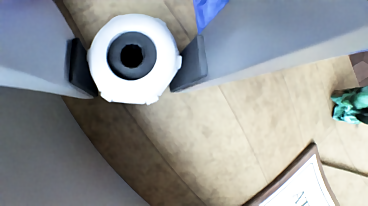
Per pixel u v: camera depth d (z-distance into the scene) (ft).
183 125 0.275
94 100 0.242
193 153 0.283
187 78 0.169
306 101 0.338
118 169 0.258
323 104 0.358
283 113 0.320
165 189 0.279
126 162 0.260
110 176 0.221
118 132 0.254
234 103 0.291
